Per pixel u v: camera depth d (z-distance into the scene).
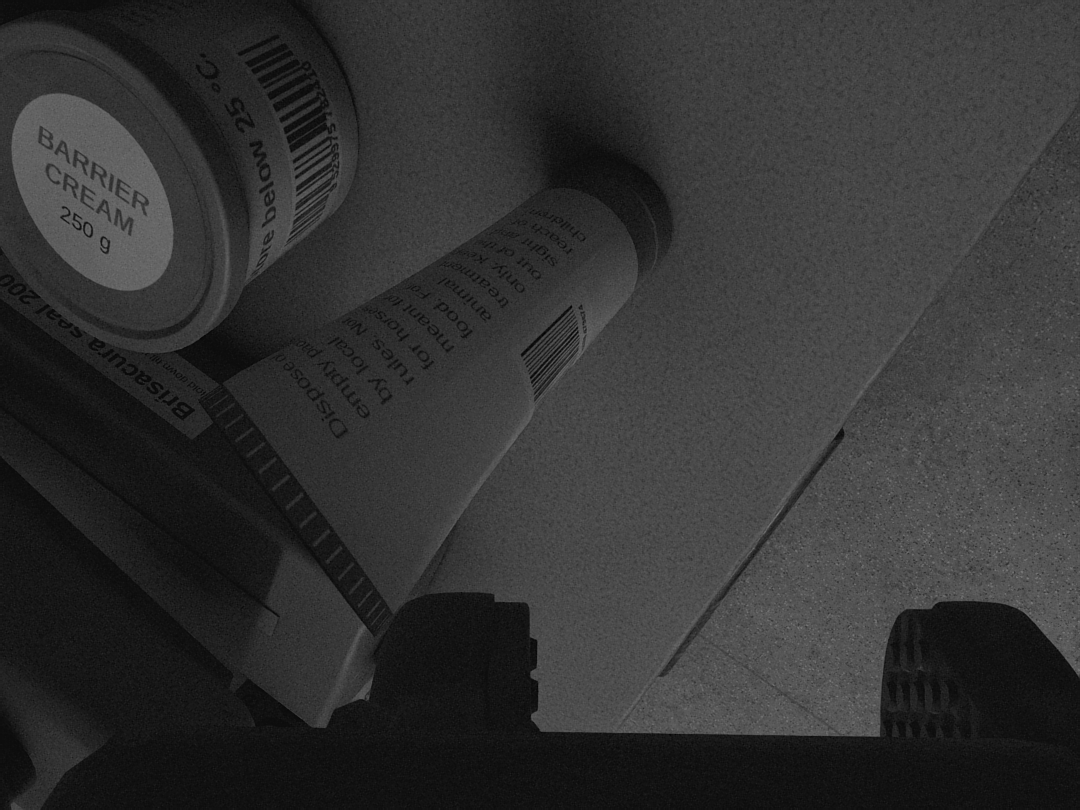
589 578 0.460
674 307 0.389
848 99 0.333
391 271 0.434
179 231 0.367
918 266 0.346
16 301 0.468
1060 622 1.463
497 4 0.367
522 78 0.375
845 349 0.368
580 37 0.360
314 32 0.398
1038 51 0.306
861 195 0.344
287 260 0.455
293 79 0.385
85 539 0.450
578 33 0.360
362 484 0.287
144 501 0.465
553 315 0.328
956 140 0.325
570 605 0.471
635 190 0.364
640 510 0.434
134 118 0.354
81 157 0.371
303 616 0.453
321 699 0.472
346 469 0.285
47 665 0.388
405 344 0.302
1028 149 0.318
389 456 0.292
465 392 0.307
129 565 0.490
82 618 0.402
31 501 0.453
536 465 0.446
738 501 0.413
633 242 0.356
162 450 0.448
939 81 0.320
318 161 0.394
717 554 0.427
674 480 0.421
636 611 0.457
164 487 0.455
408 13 0.383
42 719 0.384
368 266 0.438
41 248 0.399
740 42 0.339
